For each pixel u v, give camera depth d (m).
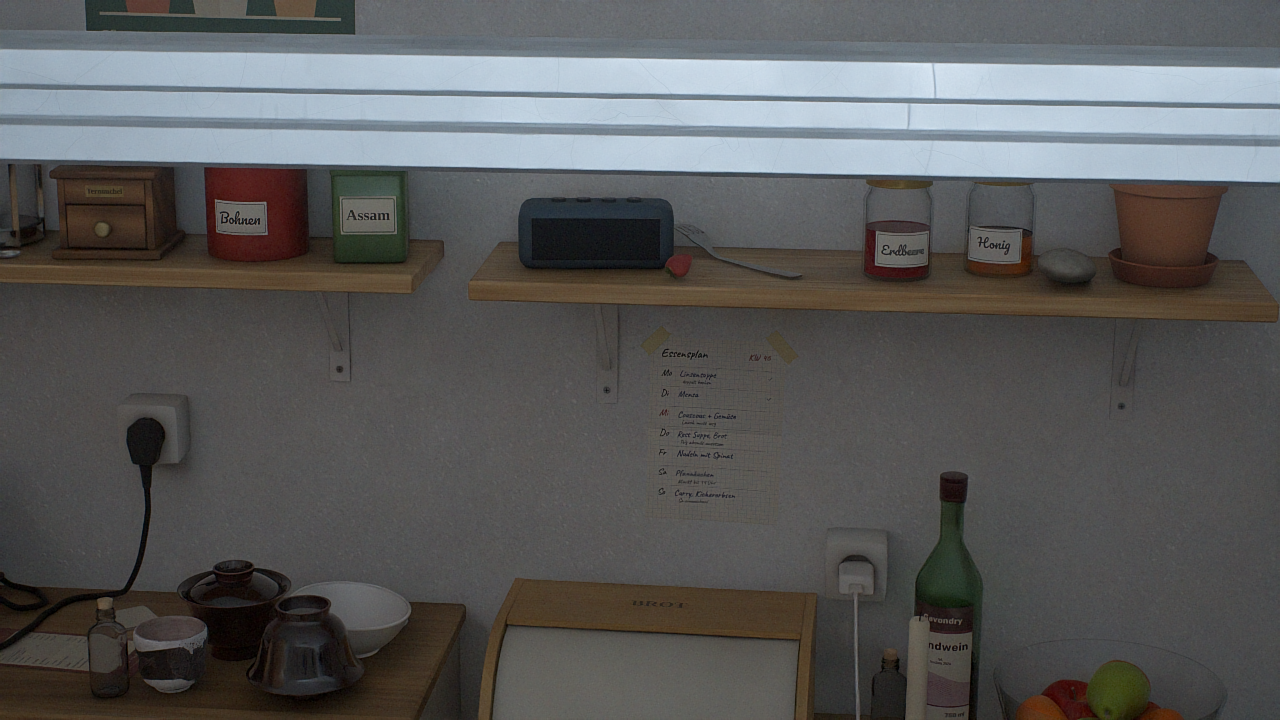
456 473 2.495
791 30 2.331
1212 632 2.457
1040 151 0.529
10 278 2.296
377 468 2.502
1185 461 2.410
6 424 2.532
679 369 2.438
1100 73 0.523
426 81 0.536
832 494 2.458
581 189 2.397
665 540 2.491
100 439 2.526
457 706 2.532
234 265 2.294
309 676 2.217
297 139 0.542
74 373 2.508
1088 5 2.295
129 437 2.447
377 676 2.318
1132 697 2.276
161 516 2.543
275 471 2.515
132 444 2.449
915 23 2.317
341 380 2.474
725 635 2.351
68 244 2.322
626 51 0.532
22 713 2.225
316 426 2.497
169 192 2.378
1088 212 2.350
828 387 2.427
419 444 2.490
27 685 2.290
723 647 2.333
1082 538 2.443
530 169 0.540
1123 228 2.234
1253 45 2.289
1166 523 2.430
